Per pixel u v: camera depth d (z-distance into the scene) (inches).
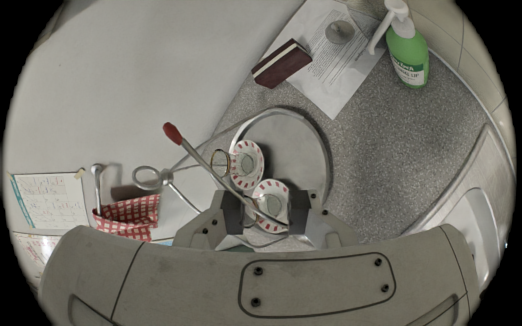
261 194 17.70
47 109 7.99
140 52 11.70
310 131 15.11
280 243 17.16
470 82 5.22
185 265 2.25
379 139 11.67
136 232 23.38
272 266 2.27
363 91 12.18
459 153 7.39
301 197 3.97
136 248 2.39
